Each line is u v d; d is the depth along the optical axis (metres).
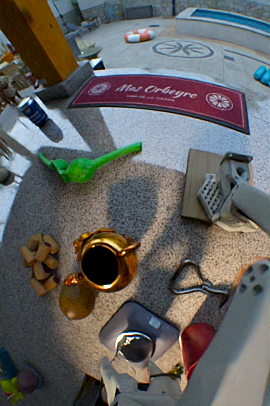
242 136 0.280
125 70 0.416
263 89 1.308
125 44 2.205
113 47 2.246
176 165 0.293
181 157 0.295
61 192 0.329
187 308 0.229
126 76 0.396
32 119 0.367
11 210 0.357
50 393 0.206
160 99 0.339
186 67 1.618
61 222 0.312
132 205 0.290
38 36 0.198
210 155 0.266
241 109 0.292
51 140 0.383
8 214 0.356
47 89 0.394
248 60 1.517
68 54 0.328
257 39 1.337
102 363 0.115
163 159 0.300
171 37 2.052
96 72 0.449
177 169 0.290
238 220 0.142
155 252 0.264
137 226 0.280
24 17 0.127
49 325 0.263
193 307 0.227
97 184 0.315
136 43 2.139
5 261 0.324
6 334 0.274
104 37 2.682
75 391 0.205
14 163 0.403
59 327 0.258
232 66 1.509
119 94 0.372
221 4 1.715
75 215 0.309
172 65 1.675
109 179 0.312
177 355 0.206
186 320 0.223
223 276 0.230
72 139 0.364
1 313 0.292
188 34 2.012
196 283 0.237
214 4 1.816
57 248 0.290
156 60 1.778
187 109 0.317
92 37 2.929
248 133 0.275
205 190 0.240
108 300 0.257
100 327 0.246
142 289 0.252
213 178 0.240
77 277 0.150
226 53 1.636
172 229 0.267
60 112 0.413
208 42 1.823
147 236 0.273
